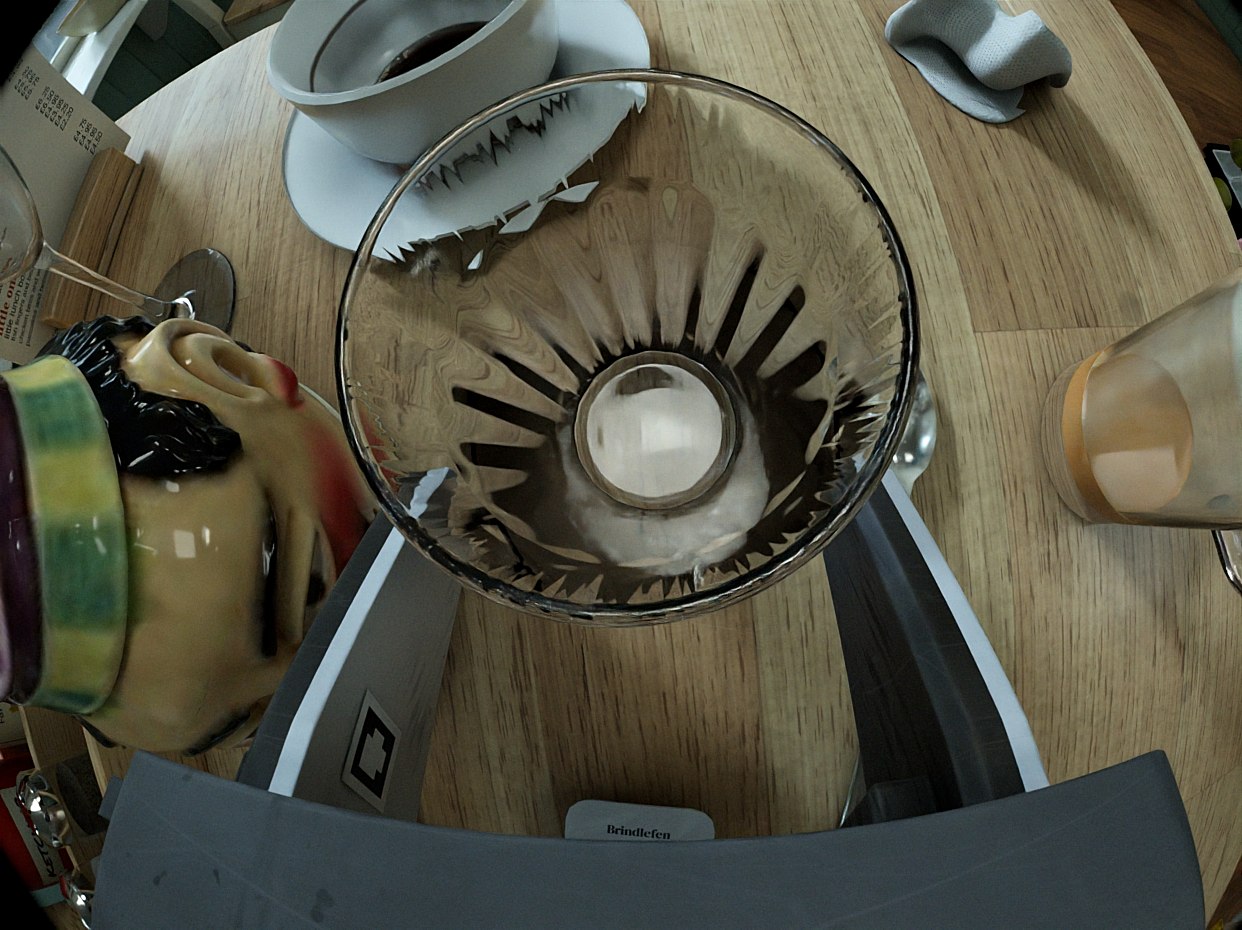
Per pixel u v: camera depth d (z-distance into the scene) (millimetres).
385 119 137
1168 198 175
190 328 93
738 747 169
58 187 166
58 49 400
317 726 51
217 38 631
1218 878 136
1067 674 163
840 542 90
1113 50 184
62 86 133
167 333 84
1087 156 179
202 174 209
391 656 71
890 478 88
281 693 54
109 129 190
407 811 68
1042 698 163
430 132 150
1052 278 176
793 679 170
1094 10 187
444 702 177
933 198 182
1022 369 174
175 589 72
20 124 112
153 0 533
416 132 147
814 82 189
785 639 172
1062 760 159
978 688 52
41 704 55
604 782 171
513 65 142
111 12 417
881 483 87
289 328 194
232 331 197
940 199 182
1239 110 907
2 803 90
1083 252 176
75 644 57
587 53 179
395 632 73
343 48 162
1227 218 171
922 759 55
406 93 128
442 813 173
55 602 53
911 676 60
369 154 160
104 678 64
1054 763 159
